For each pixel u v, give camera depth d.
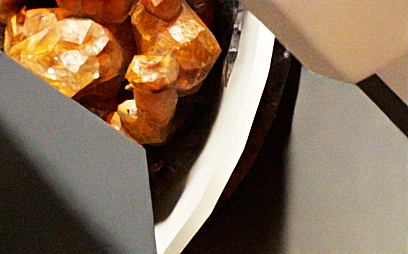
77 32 0.106
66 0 0.106
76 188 0.071
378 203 0.104
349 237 0.107
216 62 0.116
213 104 0.115
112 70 0.107
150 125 0.109
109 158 0.078
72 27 0.106
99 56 0.106
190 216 0.104
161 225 0.112
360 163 0.106
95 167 0.075
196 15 0.105
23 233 0.063
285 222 0.114
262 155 0.117
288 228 0.114
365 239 0.105
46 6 0.129
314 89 0.111
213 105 0.115
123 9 0.106
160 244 0.109
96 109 0.118
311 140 0.111
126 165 0.079
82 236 0.069
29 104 0.071
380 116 0.105
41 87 0.074
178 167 0.117
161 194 0.118
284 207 0.114
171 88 0.104
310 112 0.112
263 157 0.117
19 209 0.064
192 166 0.112
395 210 0.103
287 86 0.115
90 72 0.105
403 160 0.102
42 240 0.065
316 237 0.110
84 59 0.105
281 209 0.114
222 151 0.102
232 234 0.120
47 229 0.066
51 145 0.071
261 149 0.117
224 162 0.101
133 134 0.110
